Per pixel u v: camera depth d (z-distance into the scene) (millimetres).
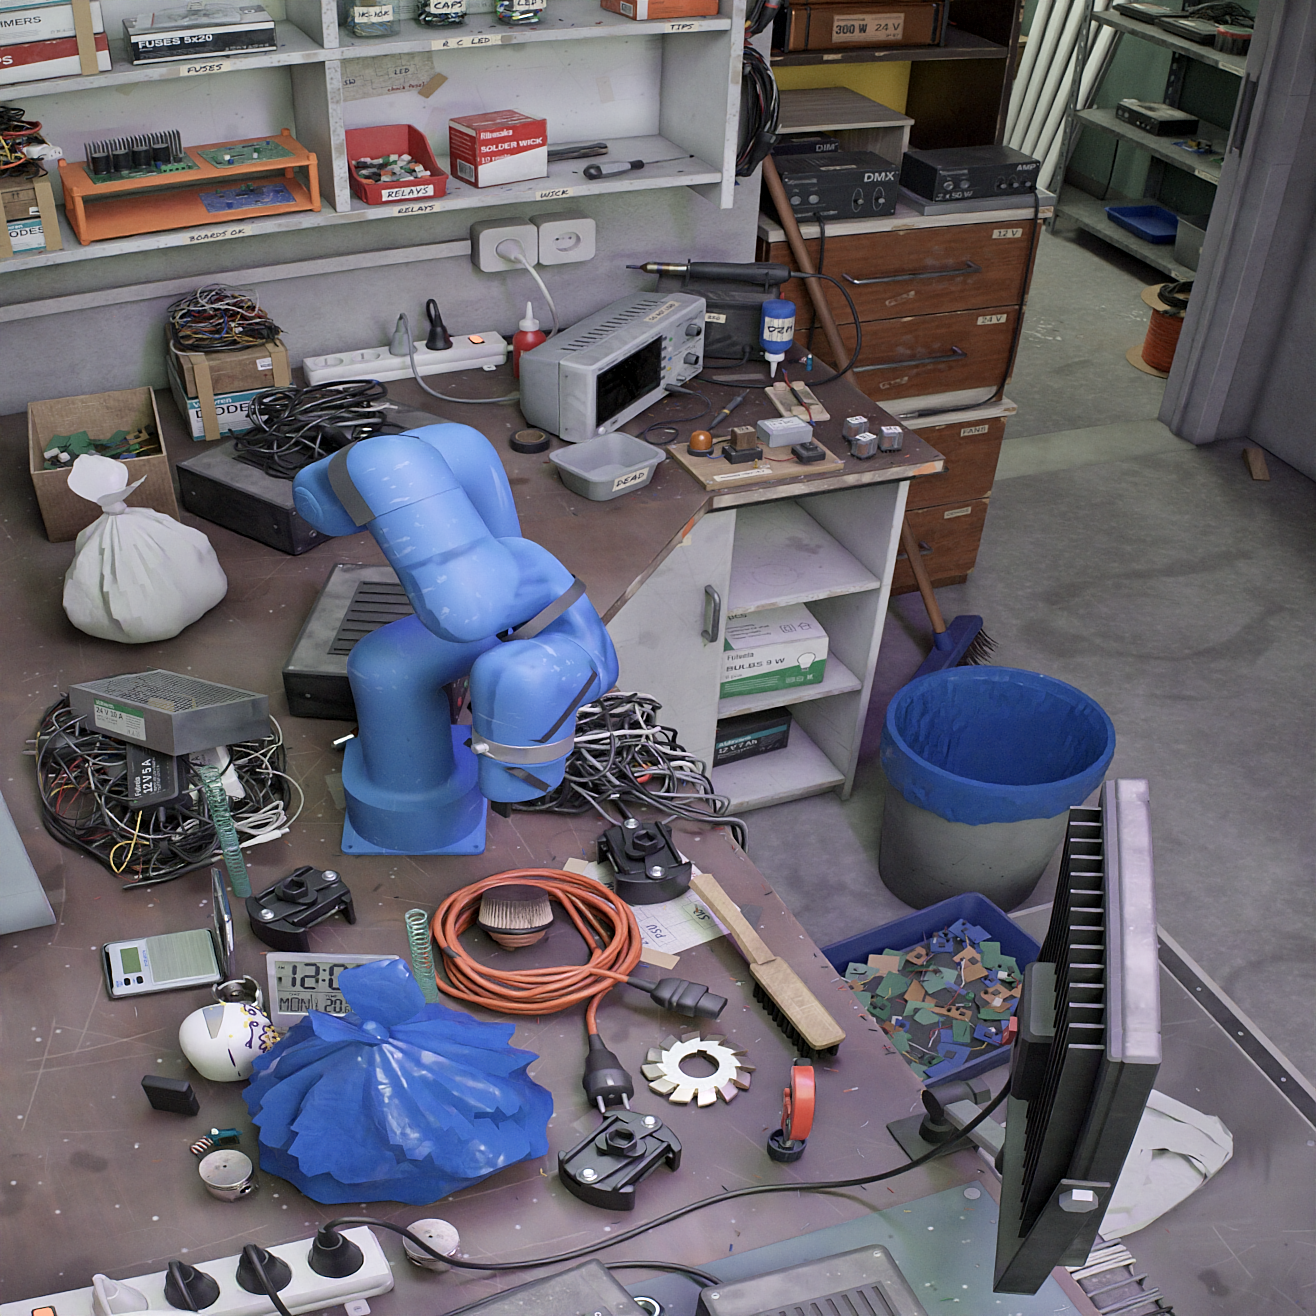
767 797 2760
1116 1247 1348
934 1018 2195
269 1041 1319
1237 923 2601
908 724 2533
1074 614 3327
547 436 2217
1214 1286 1858
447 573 1244
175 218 1999
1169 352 4240
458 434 1364
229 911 1365
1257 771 2923
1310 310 3637
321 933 1478
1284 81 3207
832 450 2235
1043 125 5111
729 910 1444
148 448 2187
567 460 2131
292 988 1364
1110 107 5206
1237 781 2899
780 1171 1269
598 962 1409
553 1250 1201
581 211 2390
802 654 2559
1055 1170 946
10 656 1816
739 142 2398
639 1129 1252
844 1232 1217
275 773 1661
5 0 1679
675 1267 1180
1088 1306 1156
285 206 2031
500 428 2269
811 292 2618
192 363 2142
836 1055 1371
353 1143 1173
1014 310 2870
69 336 2252
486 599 1250
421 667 1421
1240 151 3419
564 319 2538
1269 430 3917
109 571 1751
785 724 2811
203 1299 1100
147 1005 1398
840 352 2681
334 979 1362
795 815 2812
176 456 2197
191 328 2202
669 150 2266
